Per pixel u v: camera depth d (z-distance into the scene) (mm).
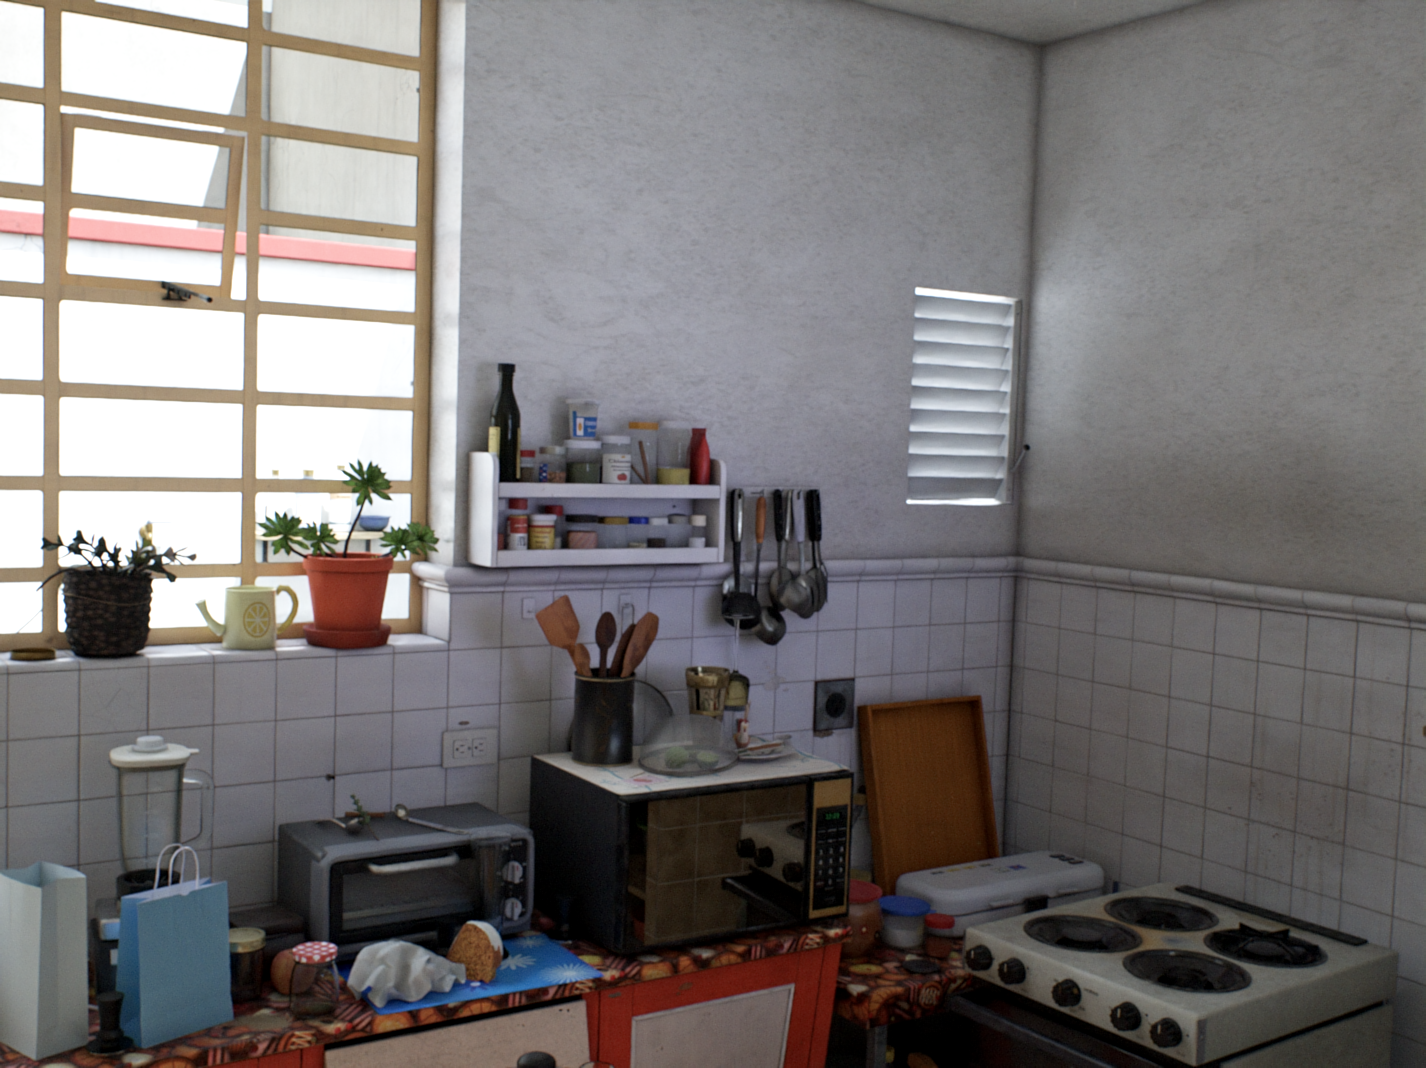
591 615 3062
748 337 3229
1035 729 3655
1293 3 3053
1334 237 2981
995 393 3651
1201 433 3250
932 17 3417
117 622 2551
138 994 2231
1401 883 2868
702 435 3092
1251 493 3147
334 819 2680
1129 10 3311
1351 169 2949
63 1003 2179
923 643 3556
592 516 2944
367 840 2600
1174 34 3300
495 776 2972
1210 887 3233
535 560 2872
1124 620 3422
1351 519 2956
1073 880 3340
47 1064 2131
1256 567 3138
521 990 2472
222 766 2677
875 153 3378
